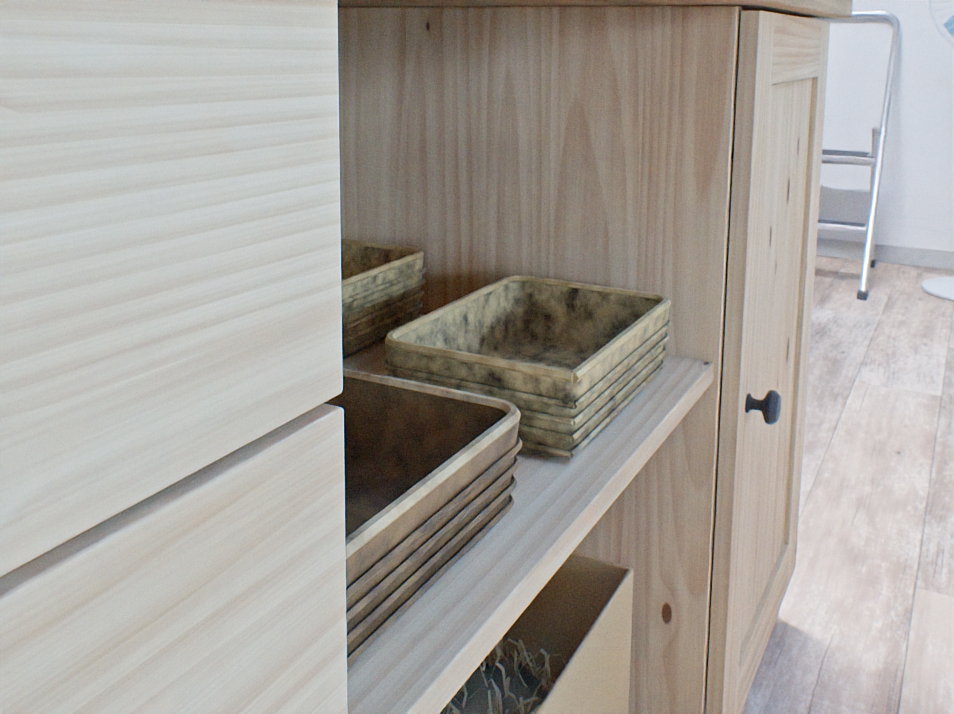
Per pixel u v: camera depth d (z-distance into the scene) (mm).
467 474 544
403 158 1044
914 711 1183
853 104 3599
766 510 1141
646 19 899
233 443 275
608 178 938
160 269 245
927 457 1912
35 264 212
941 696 1211
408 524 489
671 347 931
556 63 947
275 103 280
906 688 1225
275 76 279
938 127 3476
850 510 1690
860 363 2469
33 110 209
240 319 274
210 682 275
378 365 890
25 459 214
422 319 795
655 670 985
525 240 989
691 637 962
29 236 210
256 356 281
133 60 232
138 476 244
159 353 247
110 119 227
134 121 234
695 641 960
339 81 1070
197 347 259
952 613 1388
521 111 971
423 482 503
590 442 726
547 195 970
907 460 1897
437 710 457
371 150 1062
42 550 220
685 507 946
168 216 246
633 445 721
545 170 968
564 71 944
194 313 257
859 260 3647
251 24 268
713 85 878
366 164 1068
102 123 225
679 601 963
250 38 268
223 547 275
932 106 3476
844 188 3653
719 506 933
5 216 205
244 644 287
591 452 708
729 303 901
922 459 1902
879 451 1937
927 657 1288
